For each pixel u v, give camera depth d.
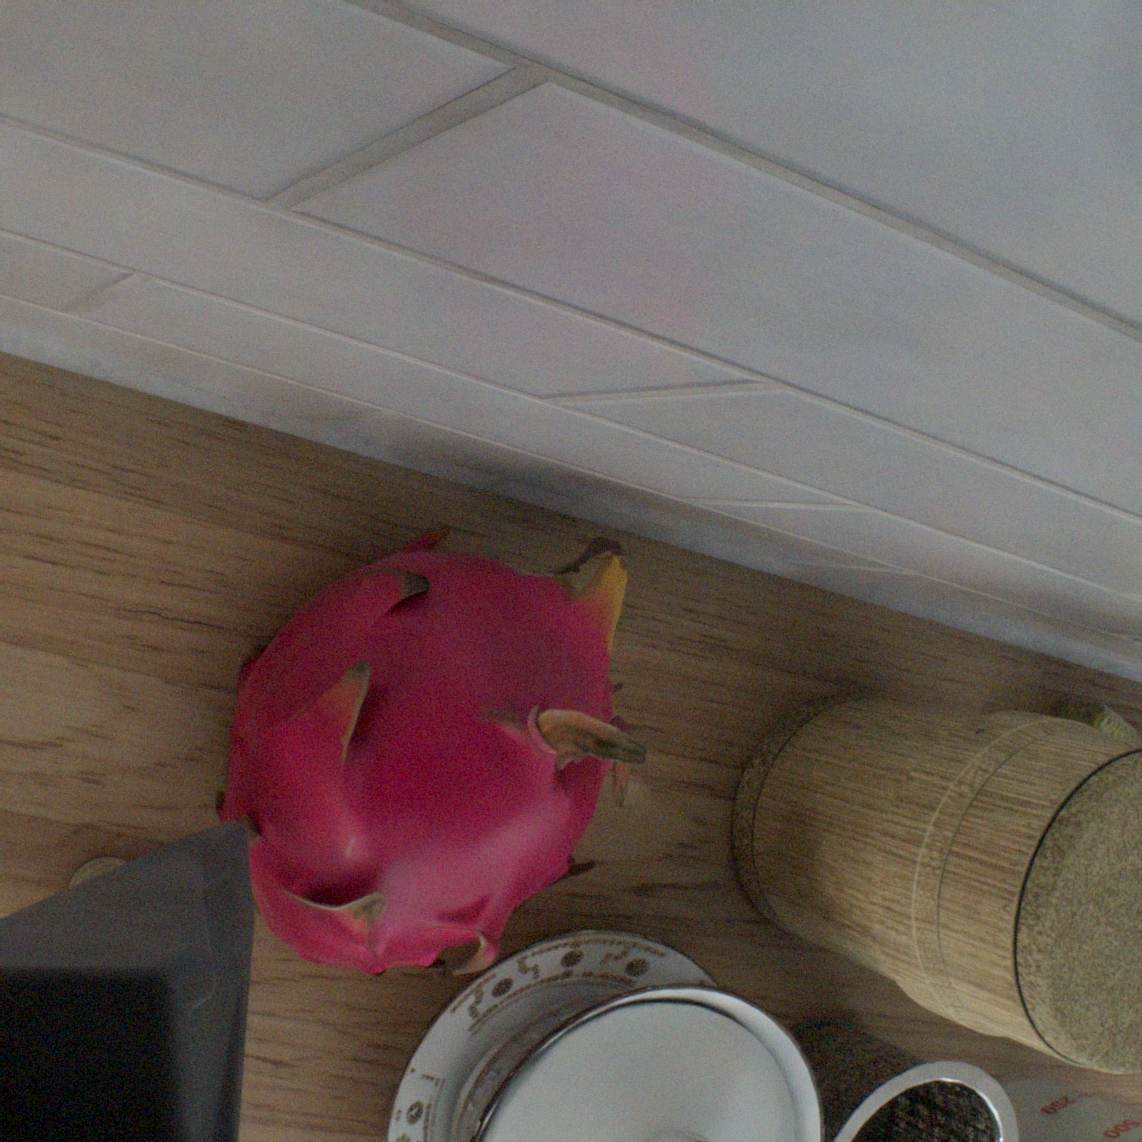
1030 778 0.391
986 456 0.237
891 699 0.515
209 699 0.418
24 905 0.398
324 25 0.124
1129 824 0.374
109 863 0.400
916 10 0.096
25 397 0.393
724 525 0.426
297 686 0.365
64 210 0.219
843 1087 0.463
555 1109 0.392
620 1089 0.397
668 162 0.139
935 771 0.416
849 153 0.125
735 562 0.486
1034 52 0.097
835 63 0.107
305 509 0.427
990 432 0.218
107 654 0.405
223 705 0.419
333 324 0.263
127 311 0.302
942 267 0.149
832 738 0.468
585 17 0.110
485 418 0.333
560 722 0.361
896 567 0.424
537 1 0.109
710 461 0.315
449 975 0.452
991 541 0.327
